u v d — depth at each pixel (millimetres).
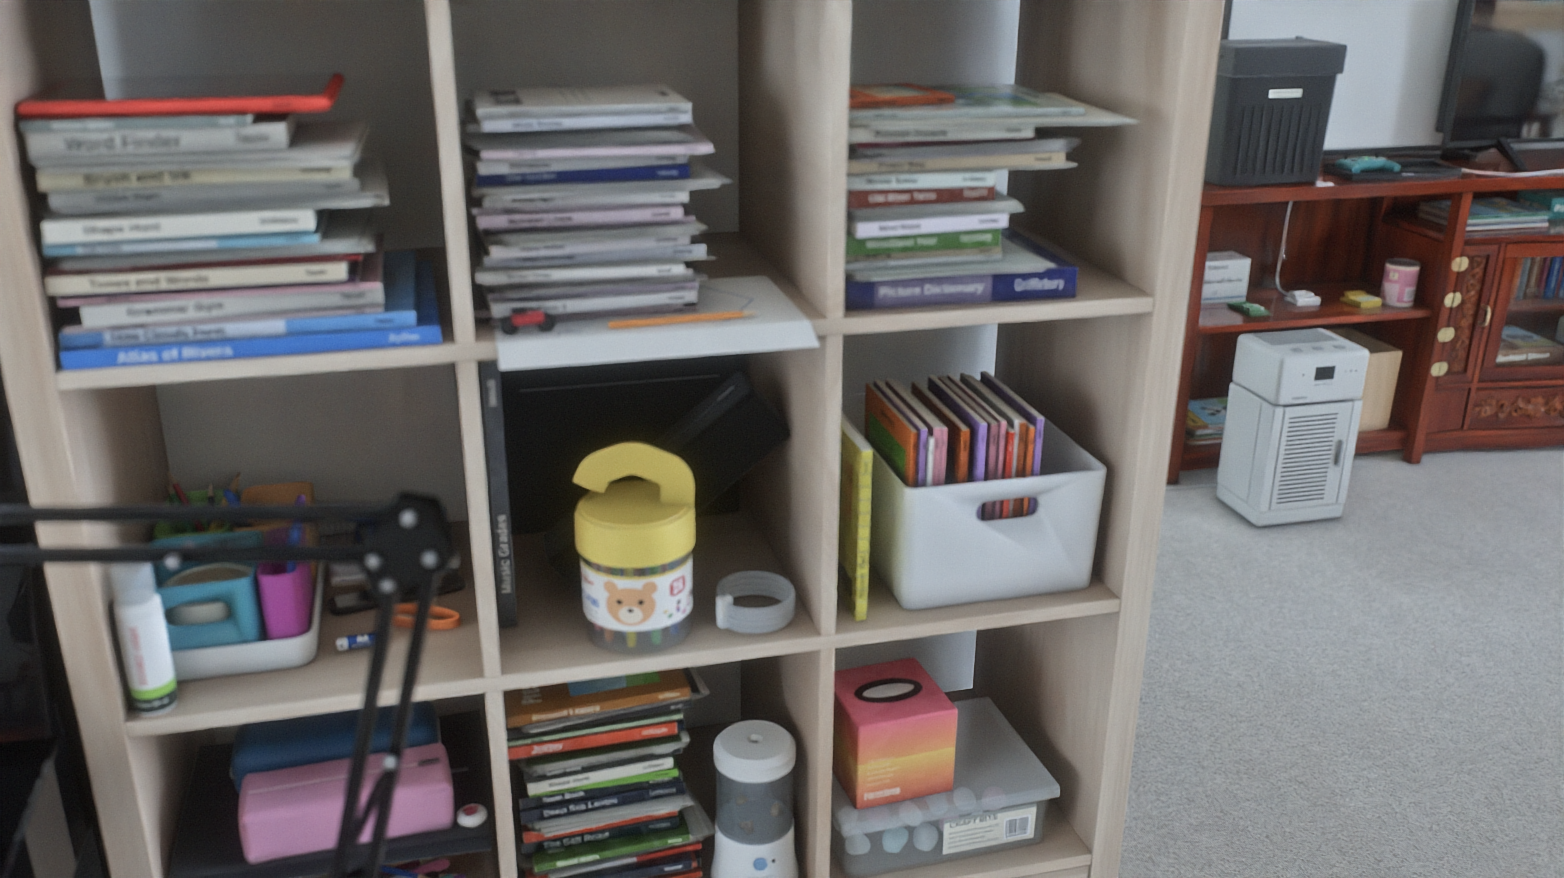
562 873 1513
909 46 1657
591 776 1494
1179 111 1329
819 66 1270
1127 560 1509
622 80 1587
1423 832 2323
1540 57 3663
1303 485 3416
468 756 1573
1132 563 1512
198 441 1614
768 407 1479
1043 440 1641
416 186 1571
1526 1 3591
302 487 1561
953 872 1624
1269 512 3425
